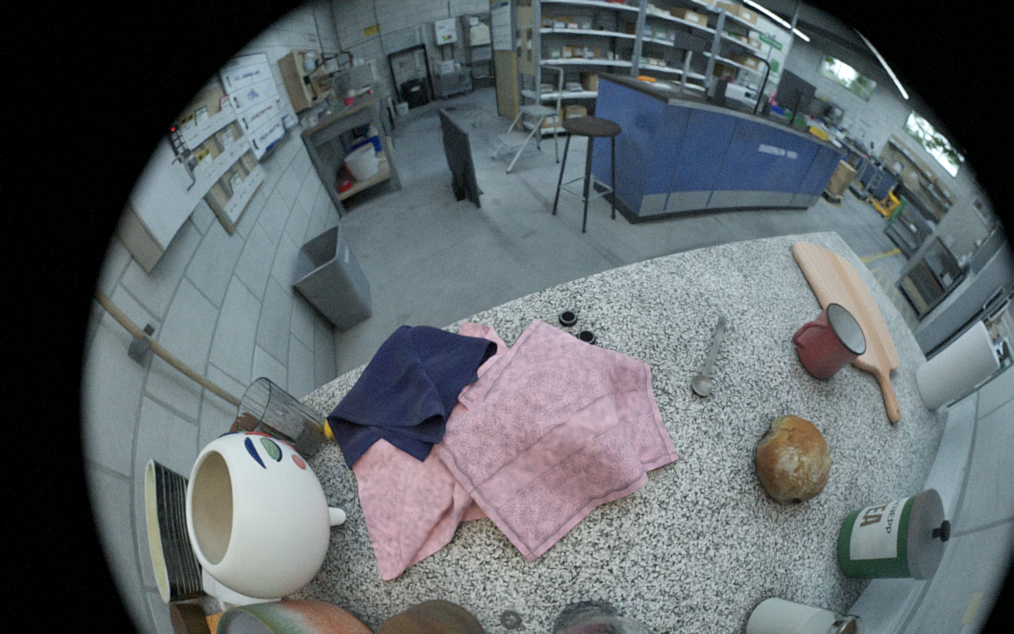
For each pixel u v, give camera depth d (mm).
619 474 263
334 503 279
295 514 172
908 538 151
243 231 635
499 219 1752
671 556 271
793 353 362
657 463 297
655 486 297
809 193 1831
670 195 1550
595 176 1808
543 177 1974
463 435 268
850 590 237
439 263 1601
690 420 323
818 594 242
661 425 315
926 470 291
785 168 1493
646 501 291
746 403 331
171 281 295
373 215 1846
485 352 330
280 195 913
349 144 2419
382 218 1819
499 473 273
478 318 366
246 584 122
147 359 230
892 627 138
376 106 1240
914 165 1809
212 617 175
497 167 2054
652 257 1641
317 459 296
